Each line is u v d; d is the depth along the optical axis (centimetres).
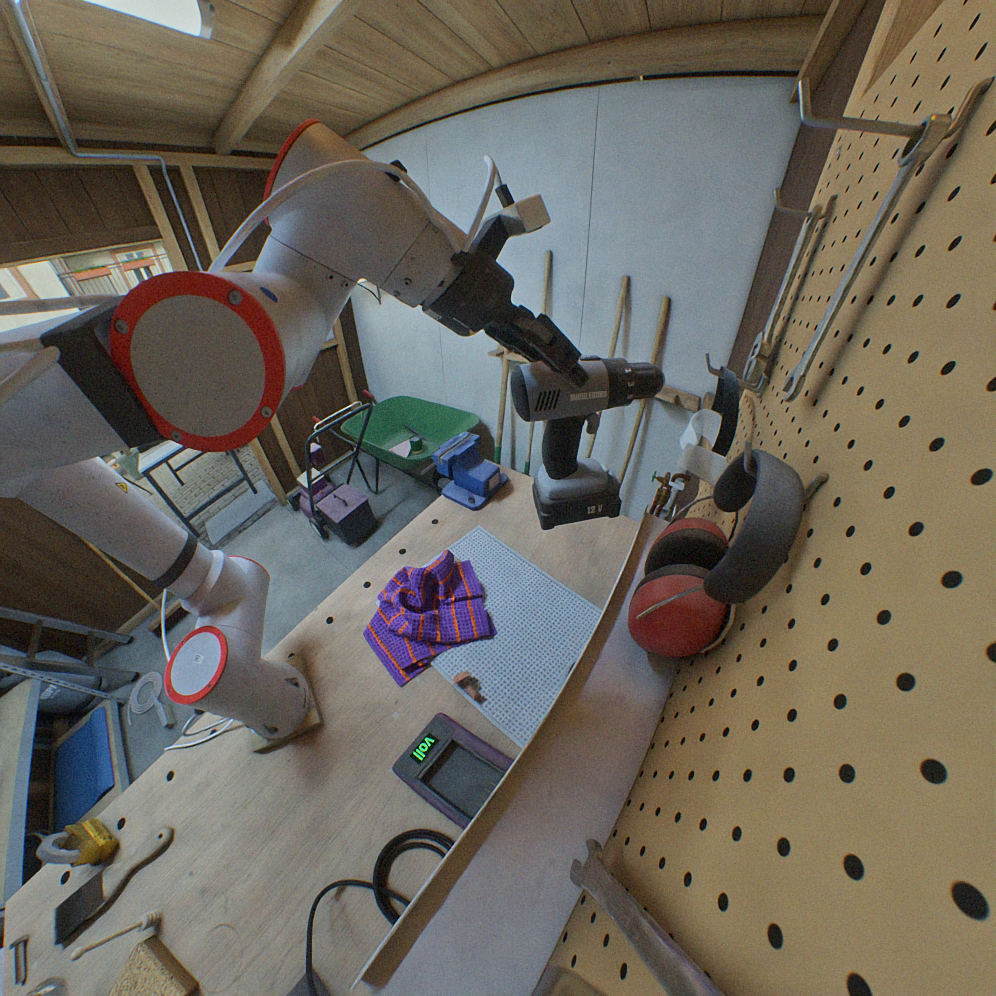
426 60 51.5
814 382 14.9
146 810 23.6
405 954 8.8
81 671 74.8
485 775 32.8
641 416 124.6
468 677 49.0
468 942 9.4
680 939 5.0
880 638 5.5
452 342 167.3
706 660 18.5
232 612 34.6
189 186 73.4
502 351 148.1
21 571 68.4
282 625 139.3
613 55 41.8
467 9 34.3
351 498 174.0
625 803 15.6
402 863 25.9
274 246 12.8
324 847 26.1
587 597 60.9
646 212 74.1
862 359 9.7
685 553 22.9
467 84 62.6
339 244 14.1
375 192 12.6
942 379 5.1
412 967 8.3
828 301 13.7
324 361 198.3
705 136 48.7
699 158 53.7
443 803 28.4
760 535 12.5
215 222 92.7
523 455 191.0
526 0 31.5
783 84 31.3
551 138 70.3
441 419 201.8
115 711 80.5
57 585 83.1
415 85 63.7
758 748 8.4
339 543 185.0
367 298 180.0
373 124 86.8
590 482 38.5
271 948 15.9
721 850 6.5
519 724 42.5
